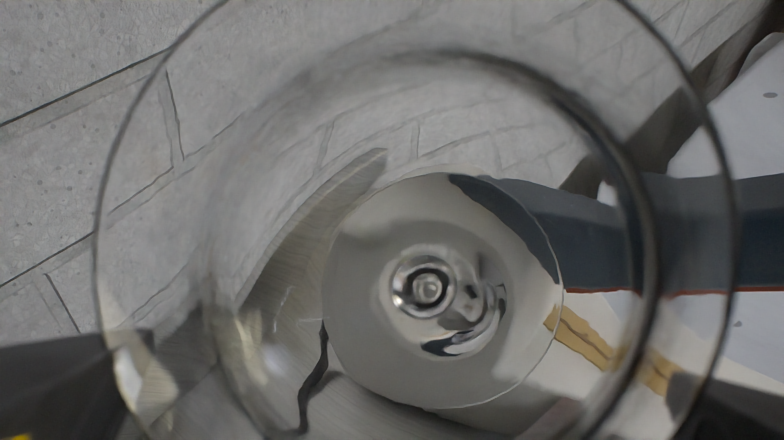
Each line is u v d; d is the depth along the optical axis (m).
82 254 0.360
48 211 0.332
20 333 0.356
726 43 1.065
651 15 0.785
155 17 0.323
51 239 0.341
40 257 0.342
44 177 0.322
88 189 0.343
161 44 0.332
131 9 0.312
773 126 0.719
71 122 0.318
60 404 0.072
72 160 0.328
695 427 0.086
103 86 0.321
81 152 0.330
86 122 0.324
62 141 0.319
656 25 0.813
